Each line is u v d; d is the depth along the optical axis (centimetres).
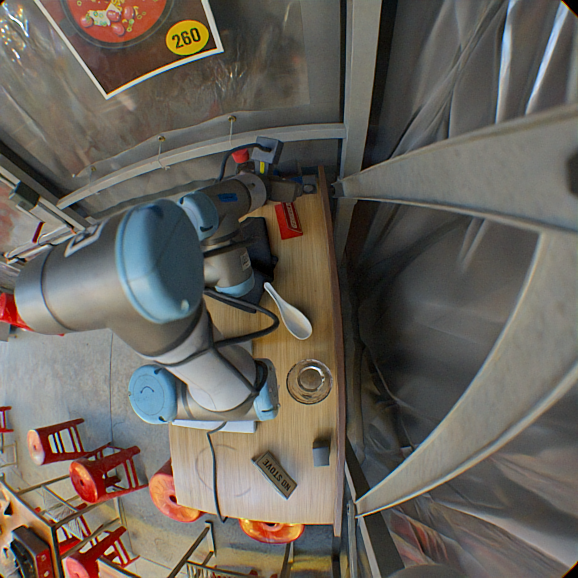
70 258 10.3
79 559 57.2
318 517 36.1
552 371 5.4
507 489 25.6
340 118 178.7
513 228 115.4
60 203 59.1
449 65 102.0
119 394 136.5
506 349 8.9
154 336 13.8
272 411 27.7
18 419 138.8
